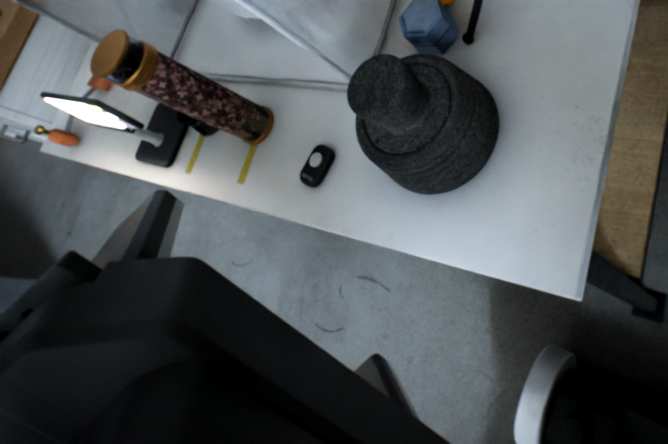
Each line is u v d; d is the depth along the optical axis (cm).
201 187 72.4
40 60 103.2
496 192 51.2
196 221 186.5
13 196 256.4
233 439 7.8
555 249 46.5
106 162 86.0
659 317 108.0
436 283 134.5
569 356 102.4
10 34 97.0
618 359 109.1
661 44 98.9
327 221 59.8
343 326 142.8
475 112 49.0
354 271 147.5
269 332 10.6
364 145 51.3
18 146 273.2
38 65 103.0
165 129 79.9
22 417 8.2
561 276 45.4
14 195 256.3
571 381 94.7
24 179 257.4
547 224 47.7
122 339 8.3
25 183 255.4
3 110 99.1
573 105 50.6
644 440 86.4
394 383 17.7
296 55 72.4
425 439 12.4
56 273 9.4
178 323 8.6
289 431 9.0
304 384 10.1
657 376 104.8
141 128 69.7
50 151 96.2
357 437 10.1
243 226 174.6
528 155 51.0
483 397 119.0
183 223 189.5
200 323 9.0
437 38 58.2
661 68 97.3
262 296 160.0
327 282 150.5
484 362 121.7
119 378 8.4
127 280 9.6
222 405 8.2
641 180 91.8
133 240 12.0
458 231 51.6
